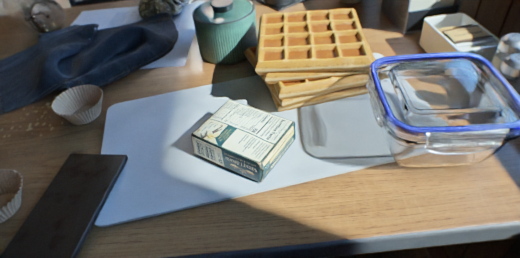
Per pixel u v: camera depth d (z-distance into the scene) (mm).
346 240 391
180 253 397
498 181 425
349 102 551
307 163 470
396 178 443
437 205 409
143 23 826
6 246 425
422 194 422
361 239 390
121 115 583
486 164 445
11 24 913
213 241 404
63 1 3073
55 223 427
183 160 495
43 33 827
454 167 446
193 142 485
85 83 627
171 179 472
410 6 665
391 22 729
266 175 454
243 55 665
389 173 450
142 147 522
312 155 479
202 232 414
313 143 495
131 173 487
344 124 516
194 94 605
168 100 600
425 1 662
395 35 691
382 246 397
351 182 445
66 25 874
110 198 458
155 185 467
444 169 446
